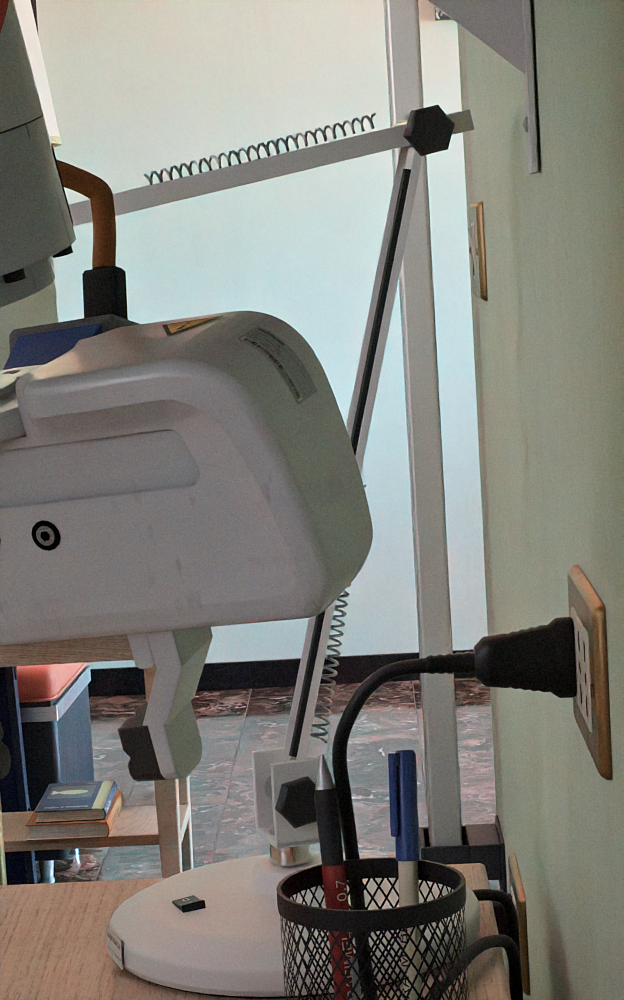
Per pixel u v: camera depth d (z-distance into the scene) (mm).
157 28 5558
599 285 870
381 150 1208
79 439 586
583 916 1103
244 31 5551
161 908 1222
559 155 1010
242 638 5721
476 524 5667
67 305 5643
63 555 599
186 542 584
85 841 3597
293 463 566
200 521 581
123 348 587
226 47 5557
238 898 1223
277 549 574
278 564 575
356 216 5592
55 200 592
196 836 4337
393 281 1208
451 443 5646
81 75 5578
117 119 5587
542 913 1413
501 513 1634
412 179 1206
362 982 955
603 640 915
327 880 1015
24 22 3191
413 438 1829
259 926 1178
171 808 3557
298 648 5719
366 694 1003
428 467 1832
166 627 596
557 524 1135
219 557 582
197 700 5620
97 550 595
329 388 596
